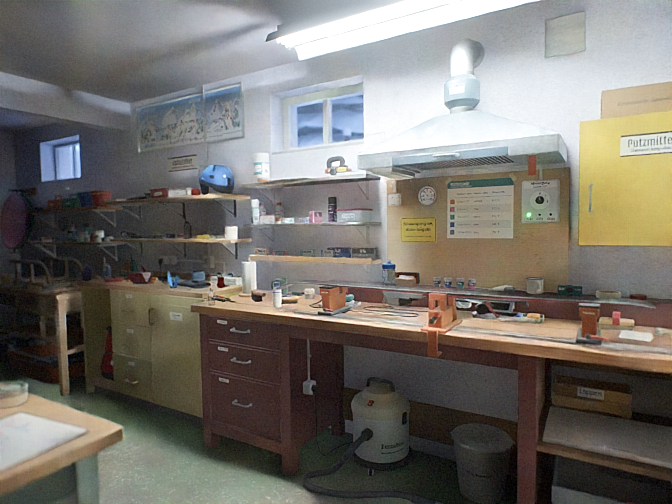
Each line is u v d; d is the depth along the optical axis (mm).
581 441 1672
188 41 2505
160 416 3081
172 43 2529
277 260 2830
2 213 4693
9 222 4710
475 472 2051
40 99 3150
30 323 4837
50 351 4366
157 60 2783
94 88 3318
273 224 2757
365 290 2534
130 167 3780
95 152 4031
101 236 3868
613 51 1964
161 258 3551
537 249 2150
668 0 1855
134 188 3768
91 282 3364
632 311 1878
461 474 2119
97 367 3590
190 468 2411
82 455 1128
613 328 1813
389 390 2367
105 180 3976
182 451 2595
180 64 2857
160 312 2963
